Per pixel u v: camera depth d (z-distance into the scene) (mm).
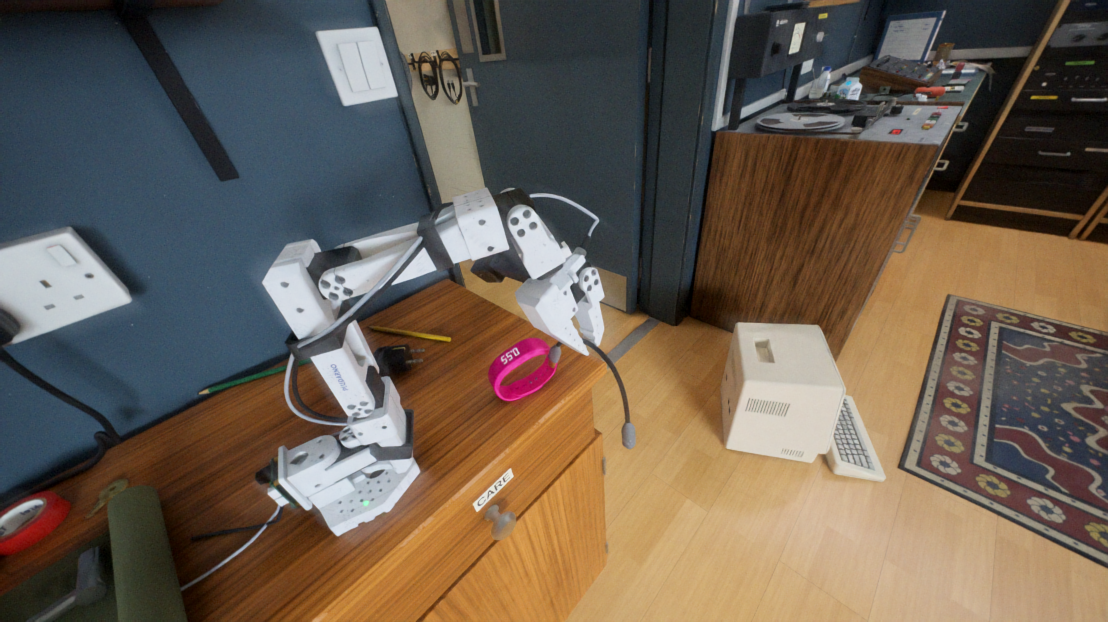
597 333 377
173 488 423
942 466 1153
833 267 1316
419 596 409
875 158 1102
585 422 549
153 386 508
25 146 372
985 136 2438
